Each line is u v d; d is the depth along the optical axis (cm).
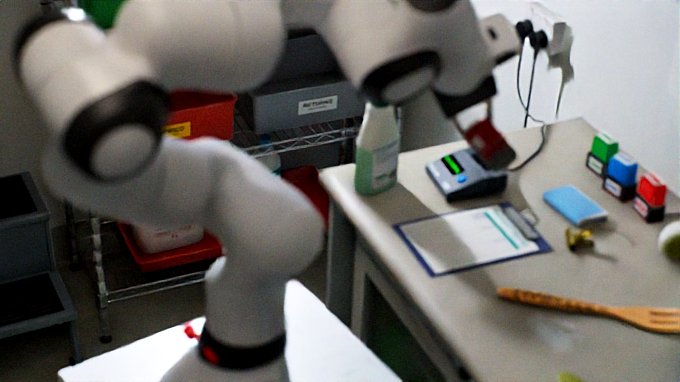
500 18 154.2
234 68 126.6
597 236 208.4
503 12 265.6
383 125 209.6
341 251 232.4
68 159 119.9
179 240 321.2
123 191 130.8
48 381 300.0
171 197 135.5
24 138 315.3
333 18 146.8
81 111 117.2
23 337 313.9
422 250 201.9
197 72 124.5
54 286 302.2
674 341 184.9
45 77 121.1
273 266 143.7
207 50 123.4
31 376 301.3
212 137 300.1
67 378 172.0
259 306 154.5
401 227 207.5
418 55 142.0
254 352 158.3
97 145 117.0
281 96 302.0
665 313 189.5
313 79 332.5
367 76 142.4
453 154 222.6
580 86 243.3
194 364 161.4
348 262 234.7
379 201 215.0
